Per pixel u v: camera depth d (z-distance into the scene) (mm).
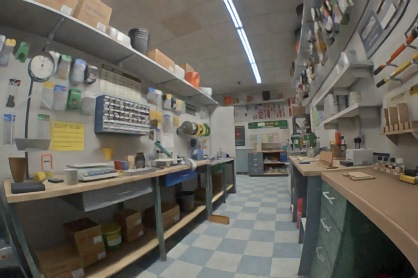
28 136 875
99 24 1199
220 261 1422
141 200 2018
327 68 1988
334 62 1675
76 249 900
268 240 1725
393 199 312
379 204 324
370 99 1019
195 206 2501
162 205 1967
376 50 760
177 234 2015
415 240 104
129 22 2454
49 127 1054
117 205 1667
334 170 1003
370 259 443
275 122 6151
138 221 1539
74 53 1224
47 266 575
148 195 2147
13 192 439
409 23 276
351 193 491
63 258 721
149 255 1505
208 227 2214
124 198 1101
